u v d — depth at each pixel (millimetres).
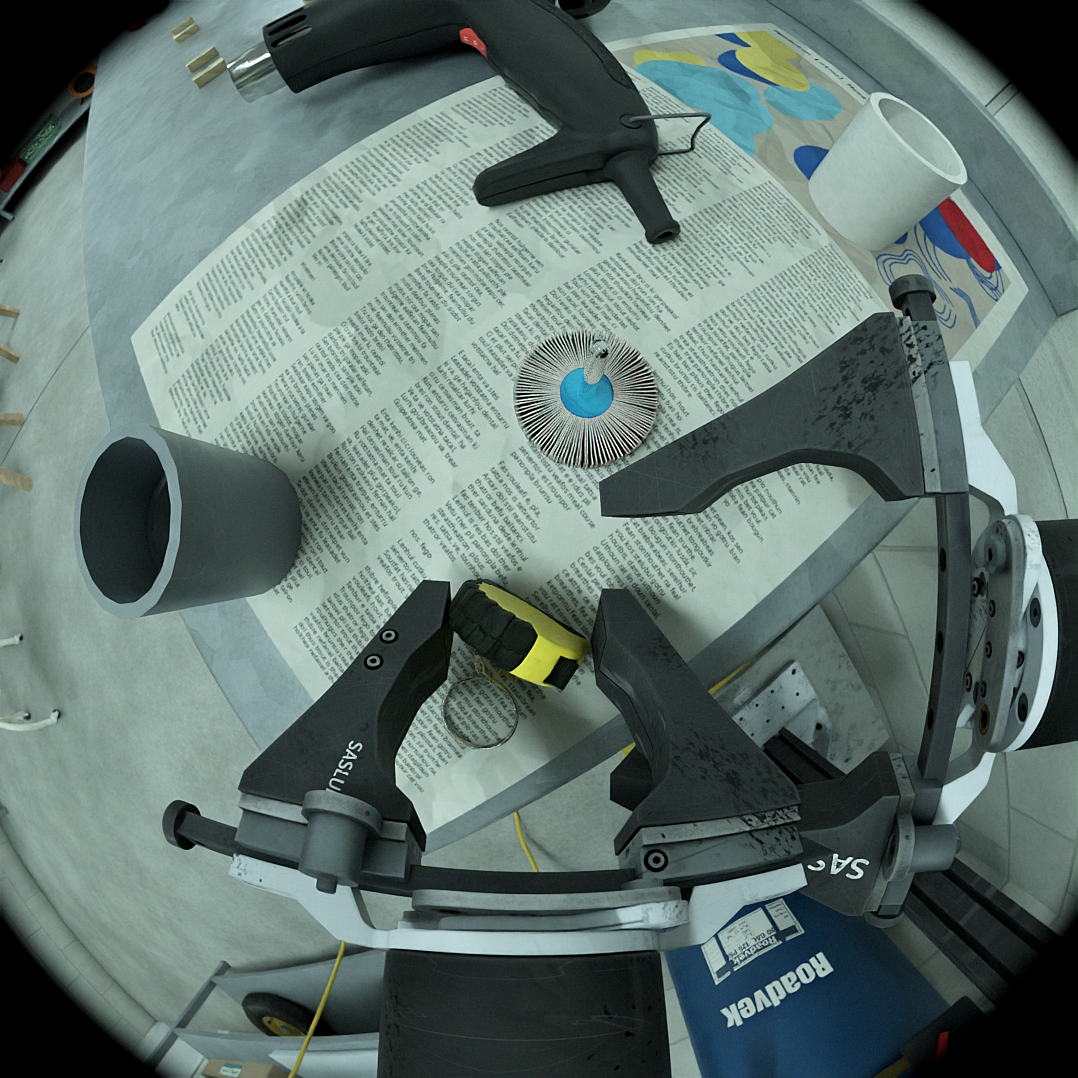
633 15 168
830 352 83
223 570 120
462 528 166
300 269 166
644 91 167
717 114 167
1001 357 166
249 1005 834
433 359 166
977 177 159
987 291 166
